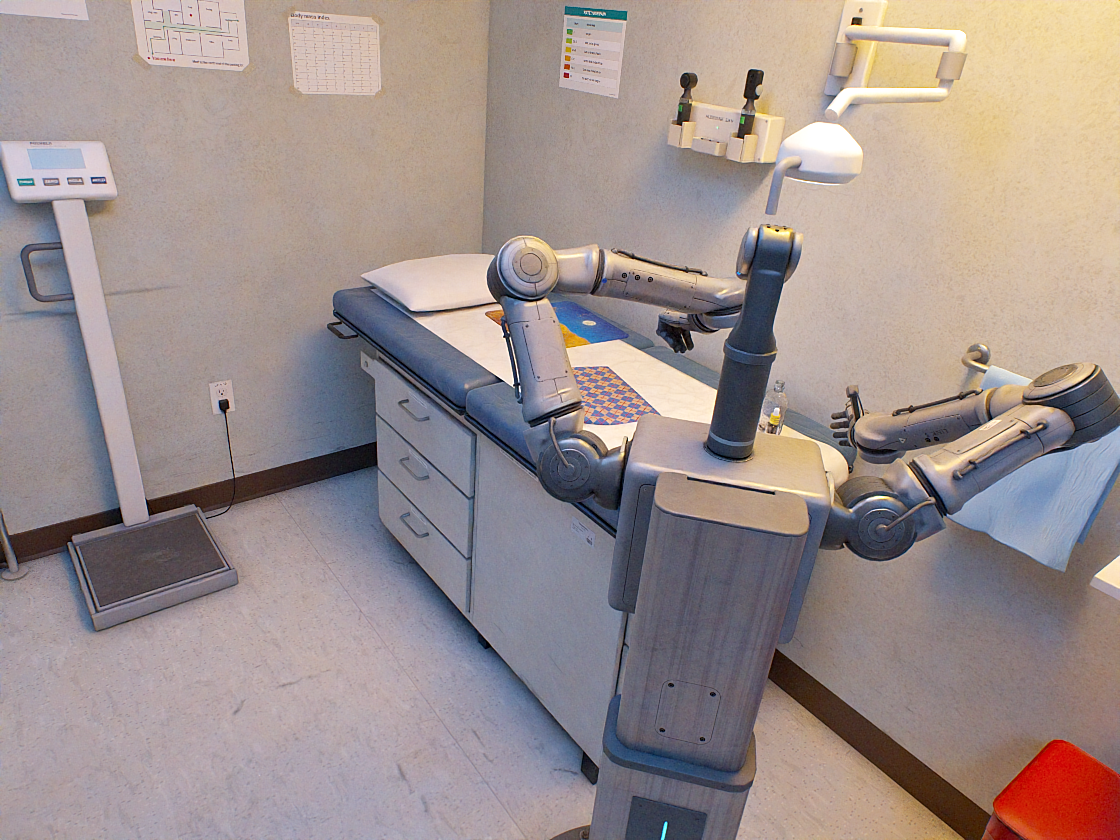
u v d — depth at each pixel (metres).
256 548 2.549
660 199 2.159
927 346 1.644
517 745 1.950
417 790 1.818
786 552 0.853
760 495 0.904
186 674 2.067
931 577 1.759
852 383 1.806
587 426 1.737
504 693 2.093
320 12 2.277
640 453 1.005
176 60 2.111
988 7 1.419
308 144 2.408
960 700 1.774
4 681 2.007
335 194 2.524
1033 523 1.484
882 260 1.681
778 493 0.912
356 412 2.920
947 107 1.510
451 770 1.872
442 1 2.480
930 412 1.215
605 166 2.307
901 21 1.543
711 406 1.884
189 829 1.697
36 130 1.995
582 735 1.855
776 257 0.886
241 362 2.567
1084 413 0.978
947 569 1.724
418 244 2.784
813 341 1.865
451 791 1.823
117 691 2.003
